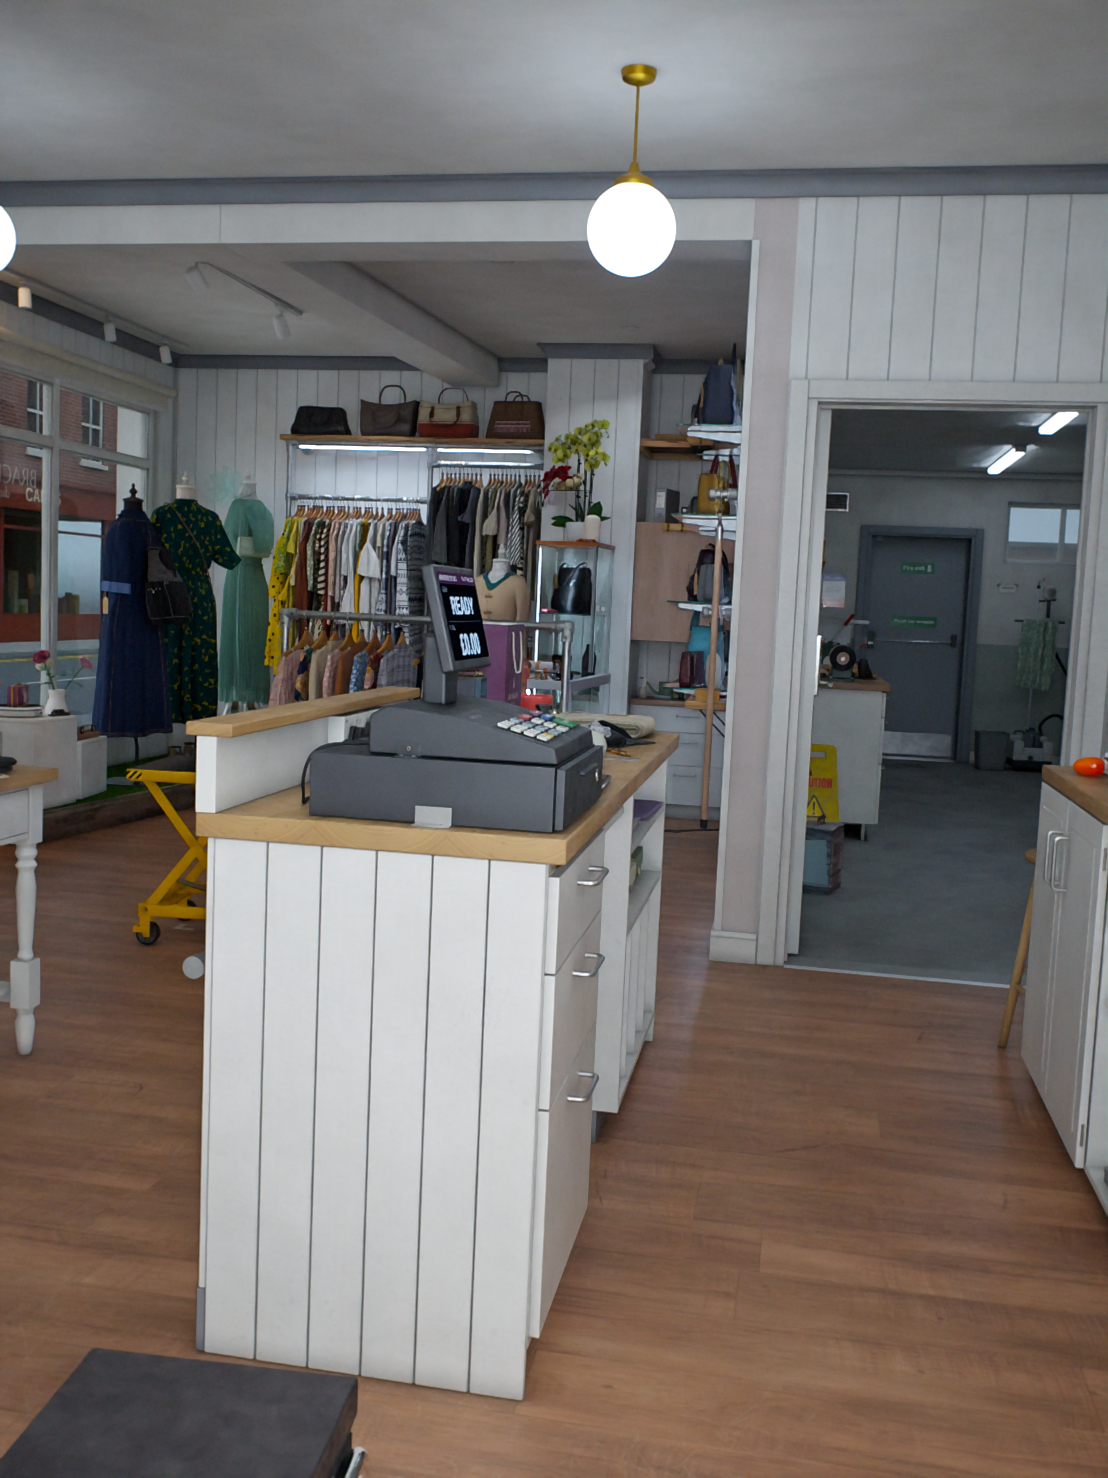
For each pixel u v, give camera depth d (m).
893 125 4.200
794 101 4.038
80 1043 3.786
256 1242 2.249
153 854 6.485
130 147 4.731
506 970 2.126
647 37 3.629
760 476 4.817
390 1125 2.184
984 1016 4.422
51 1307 2.404
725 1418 2.161
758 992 4.586
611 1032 3.213
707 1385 2.251
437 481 8.718
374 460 8.786
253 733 2.326
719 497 4.912
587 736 2.446
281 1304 2.247
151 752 8.986
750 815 4.923
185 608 7.659
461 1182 2.169
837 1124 3.429
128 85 4.144
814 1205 2.954
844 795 7.768
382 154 4.688
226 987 2.219
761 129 4.285
